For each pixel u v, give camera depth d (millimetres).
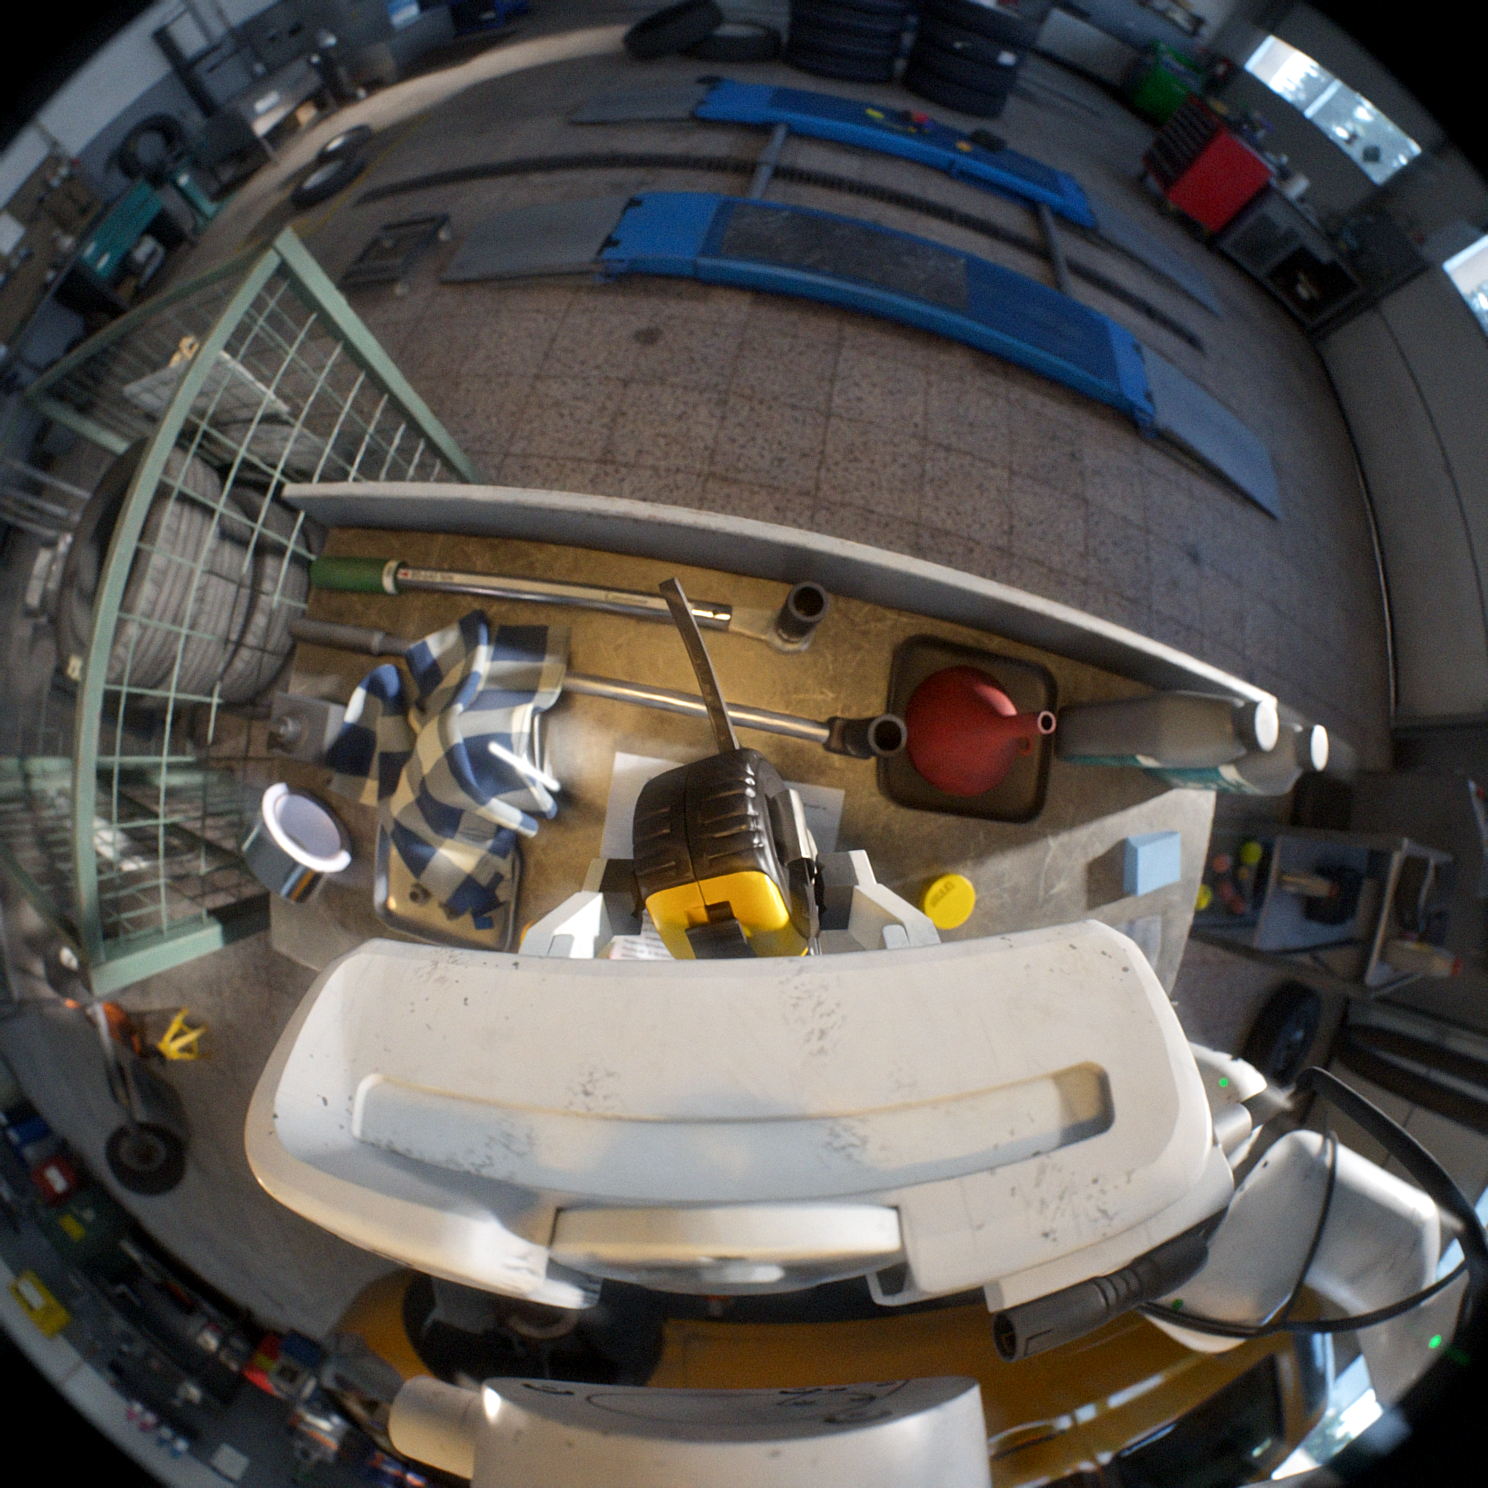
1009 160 1341
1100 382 1303
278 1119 56
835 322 1381
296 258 311
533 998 98
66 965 792
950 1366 665
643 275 1356
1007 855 476
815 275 1250
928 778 456
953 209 1439
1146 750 343
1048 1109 70
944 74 1235
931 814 473
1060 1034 82
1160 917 485
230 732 1247
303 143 1292
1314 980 645
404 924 434
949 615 456
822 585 456
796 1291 1281
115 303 909
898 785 468
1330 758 1463
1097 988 89
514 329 1329
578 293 1343
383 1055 81
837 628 473
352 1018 87
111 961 272
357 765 434
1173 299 1505
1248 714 262
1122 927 470
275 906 436
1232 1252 111
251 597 901
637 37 1185
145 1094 1126
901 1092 77
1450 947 826
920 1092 77
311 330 1289
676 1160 70
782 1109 77
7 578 1107
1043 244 1459
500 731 351
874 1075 81
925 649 472
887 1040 88
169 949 368
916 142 1316
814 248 1246
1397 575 1417
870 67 1331
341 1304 1147
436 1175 60
